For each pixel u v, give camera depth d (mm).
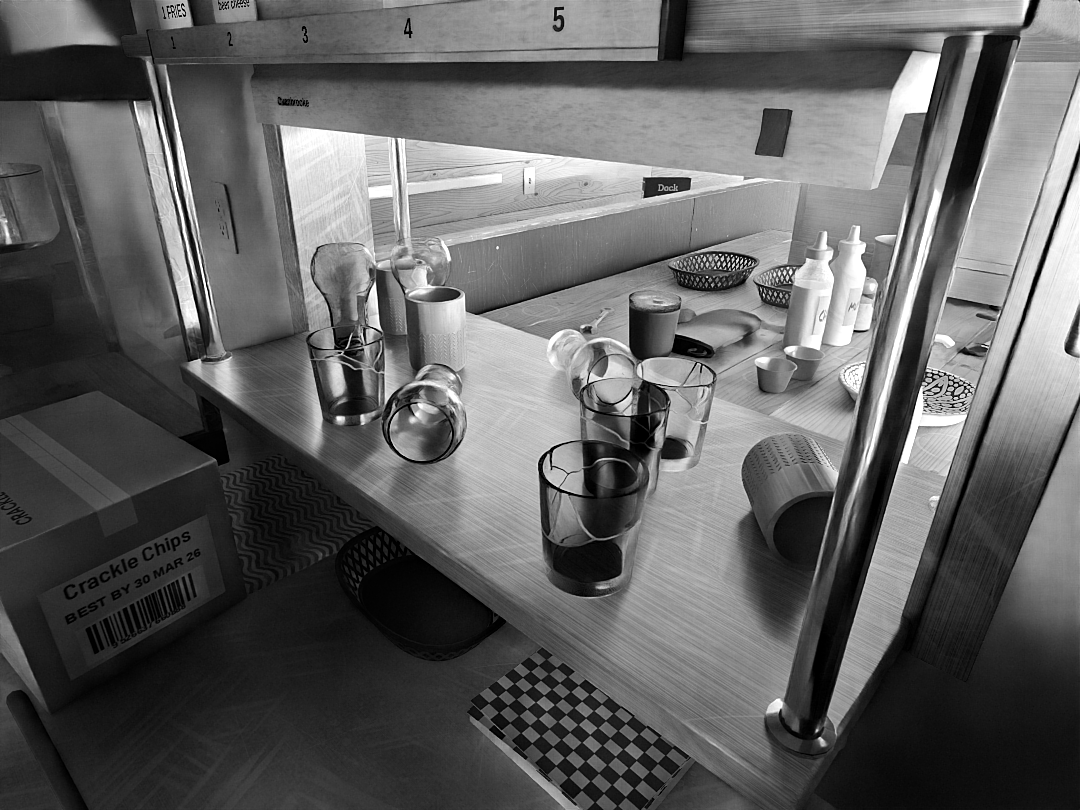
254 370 910
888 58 362
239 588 825
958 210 268
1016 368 405
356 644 775
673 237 1833
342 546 862
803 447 579
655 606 512
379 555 920
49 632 658
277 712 691
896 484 672
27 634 642
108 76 832
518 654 765
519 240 1411
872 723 560
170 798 607
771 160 406
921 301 285
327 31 466
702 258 1674
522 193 3147
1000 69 247
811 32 270
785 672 456
